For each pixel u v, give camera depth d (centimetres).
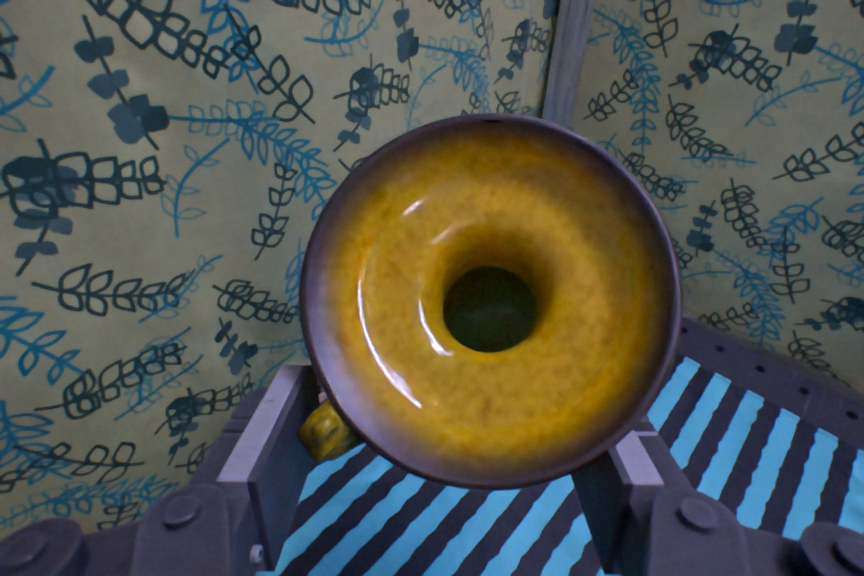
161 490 44.6
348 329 9.7
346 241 10.0
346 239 10.0
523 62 55.3
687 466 49.8
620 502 7.6
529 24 53.1
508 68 54.6
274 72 35.1
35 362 31.0
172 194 33.9
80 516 39.9
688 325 65.6
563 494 47.6
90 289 32.6
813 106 46.3
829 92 45.0
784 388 57.5
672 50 52.5
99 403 36.1
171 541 6.4
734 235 57.2
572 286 9.6
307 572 42.2
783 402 56.0
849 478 48.8
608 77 59.2
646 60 55.0
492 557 43.2
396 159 10.0
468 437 9.0
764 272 57.5
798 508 46.5
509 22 51.2
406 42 42.6
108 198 29.9
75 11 25.2
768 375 59.0
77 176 28.3
